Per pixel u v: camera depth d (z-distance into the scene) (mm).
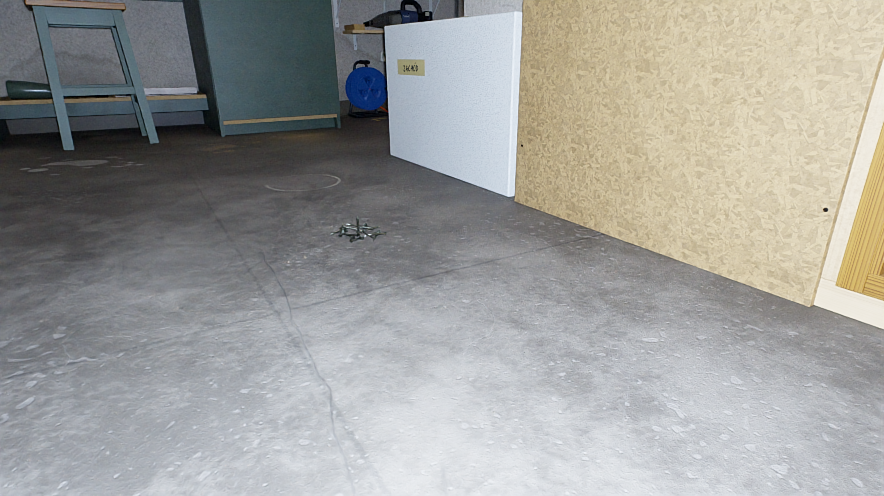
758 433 537
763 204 823
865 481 480
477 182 1531
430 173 1708
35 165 1879
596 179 1111
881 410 572
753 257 852
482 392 603
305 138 2448
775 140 791
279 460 507
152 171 1775
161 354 690
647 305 805
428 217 1250
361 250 1044
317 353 686
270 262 989
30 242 1111
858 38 685
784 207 798
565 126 1161
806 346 692
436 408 577
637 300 821
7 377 649
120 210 1333
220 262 992
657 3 916
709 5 839
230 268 964
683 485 474
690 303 810
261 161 1929
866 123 703
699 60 869
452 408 577
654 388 608
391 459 506
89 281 917
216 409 582
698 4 854
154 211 1322
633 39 970
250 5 2390
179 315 793
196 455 516
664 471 490
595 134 1090
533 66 1215
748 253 858
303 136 2508
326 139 2414
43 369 663
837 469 493
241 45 2419
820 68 726
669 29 905
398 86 1857
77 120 2705
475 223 1201
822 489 471
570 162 1169
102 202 1406
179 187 1559
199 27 2429
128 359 681
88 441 539
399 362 664
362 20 3269
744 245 861
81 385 630
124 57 2410
